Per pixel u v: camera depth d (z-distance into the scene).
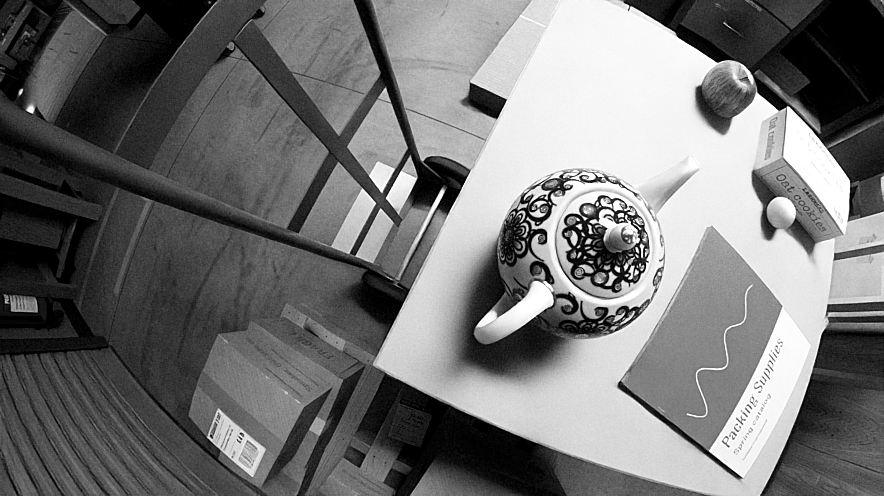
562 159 0.323
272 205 1.136
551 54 0.346
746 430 0.249
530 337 0.297
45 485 0.316
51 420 0.511
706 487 0.249
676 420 0.263
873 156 0.671
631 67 0.338
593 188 0.195
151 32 1.453
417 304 0.309
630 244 0.160
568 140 0.326
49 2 2.094
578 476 0.914
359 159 1.140
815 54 0.916
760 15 0.714
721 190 0.306
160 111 0.190
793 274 0.281
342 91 1.197
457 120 1.142
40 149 0.097
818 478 0.476
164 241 1.152
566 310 0.192
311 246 0.537
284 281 1.086
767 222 0.295
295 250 1.101
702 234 0.300
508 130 0.331
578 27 0.352
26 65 2.051
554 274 0.189
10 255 0.873
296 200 1.132
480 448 0.732
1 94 0.057
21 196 0.688
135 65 1.403
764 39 0.791
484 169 0.326
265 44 0.256
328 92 1.201
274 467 0.565
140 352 1.078
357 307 1.056
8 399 0.385
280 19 1.312
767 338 0.266
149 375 1.058
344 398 0.810
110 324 1.112
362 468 0.854
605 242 0.177
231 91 1.252
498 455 0.732
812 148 0.246
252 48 0.245
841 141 0.807
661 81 0.333
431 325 0.305
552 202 0.198
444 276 0.311
